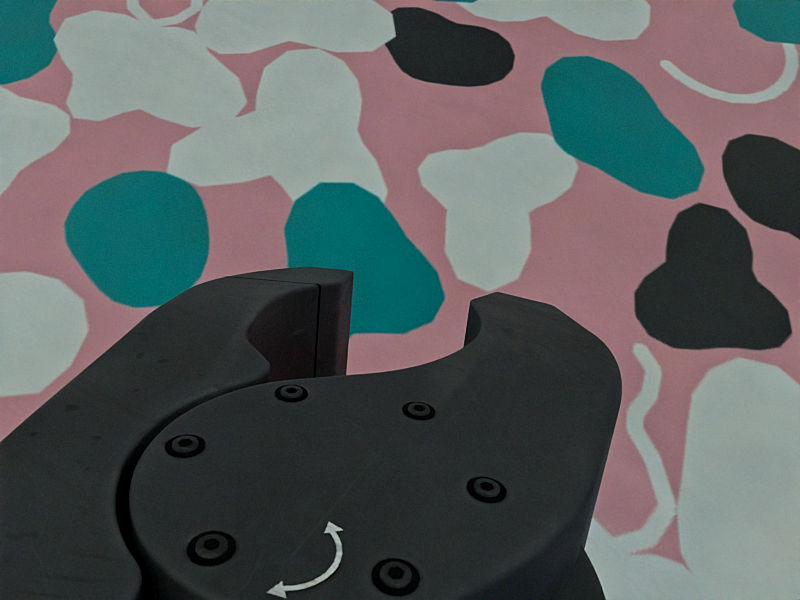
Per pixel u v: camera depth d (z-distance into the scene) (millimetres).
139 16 380
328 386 91
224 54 367
